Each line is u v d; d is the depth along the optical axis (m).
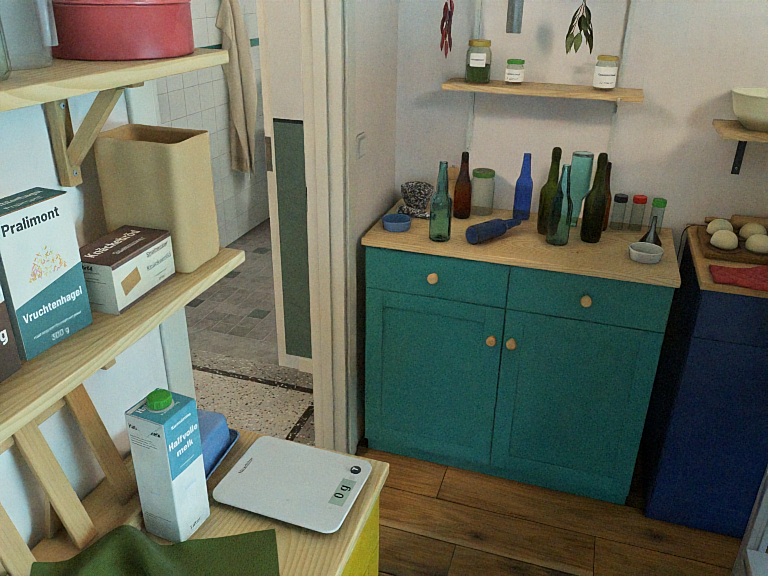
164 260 0.925
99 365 0.761
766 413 1.936
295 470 1.106
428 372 2.284
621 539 2.156
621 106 2.173
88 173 0.985
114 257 0.838
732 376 1.922
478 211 2.388
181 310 1.273
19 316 0.723
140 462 0.939
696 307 1.893
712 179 2.178
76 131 0.950
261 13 2.420
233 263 1.022
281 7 2.389
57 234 0.752
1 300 0.692
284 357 3.043
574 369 2.107
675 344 2.157
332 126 1.935
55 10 0.764
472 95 2.294
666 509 2.163
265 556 0.963
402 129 2.433
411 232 2.183
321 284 2.156
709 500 2.110
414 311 2.203
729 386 1.937
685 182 2.207
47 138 0.902
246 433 1.221
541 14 2.136
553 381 2.148
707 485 2.090
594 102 2.194
